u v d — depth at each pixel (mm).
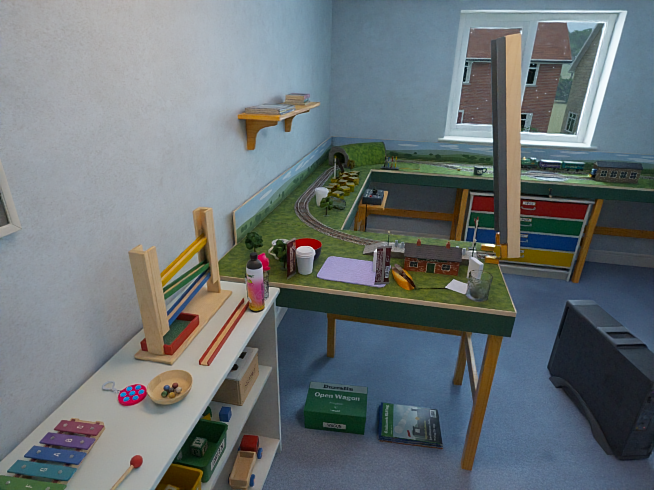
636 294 3276
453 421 2062
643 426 1791
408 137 3709
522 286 3352
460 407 2148
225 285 1550
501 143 1597
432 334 2725
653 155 3352
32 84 859
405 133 3701
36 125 878
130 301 1245
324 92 3464
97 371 1110
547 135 3625
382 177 3376
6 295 850
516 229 1712
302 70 2768
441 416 2089
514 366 2452
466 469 1814
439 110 3567
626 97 3255
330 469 1802
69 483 817
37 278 919
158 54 1255
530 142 3554
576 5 3085
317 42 3075
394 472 1796
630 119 3309
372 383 2293
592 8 3073
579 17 3244
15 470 809
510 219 1700
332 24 3466
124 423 954
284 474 1775
